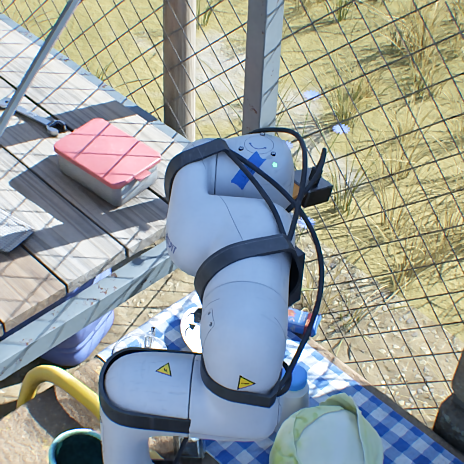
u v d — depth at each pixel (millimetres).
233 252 965
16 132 2317
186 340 1617
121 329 2566
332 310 2638
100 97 2420
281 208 1029
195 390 963
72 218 2115
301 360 1615
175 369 973
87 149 2167
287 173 1073
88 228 2095
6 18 2723
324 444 1326
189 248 1000
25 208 2132
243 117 2091
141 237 2083
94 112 2376
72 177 2192
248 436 975
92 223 2106
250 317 909
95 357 1611
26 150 2272
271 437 1506
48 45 1567
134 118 2364
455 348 2556
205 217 1000
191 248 1000
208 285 963
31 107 2387
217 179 1071
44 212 2125
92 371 1585
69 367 2471
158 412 964
